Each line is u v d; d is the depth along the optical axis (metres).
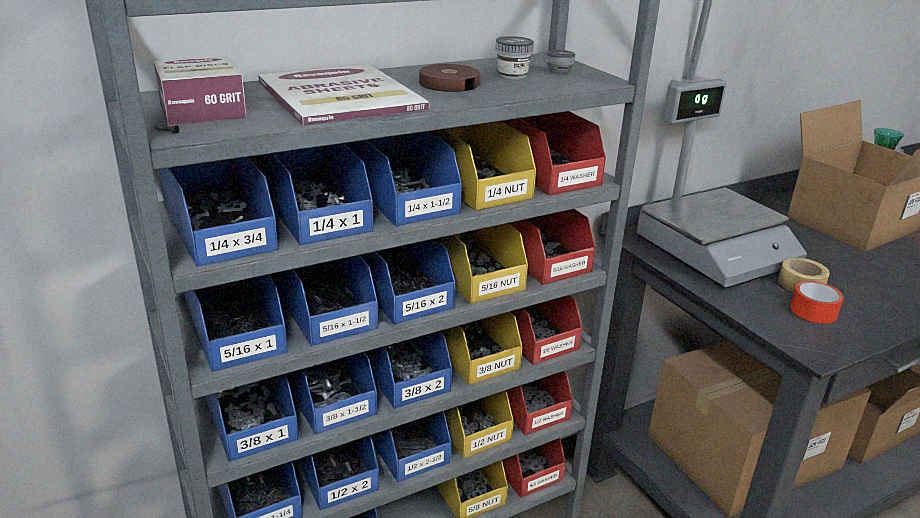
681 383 2.159
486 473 2.025
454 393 1.663
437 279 1.602
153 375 1.635
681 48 1.978
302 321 1.446
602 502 2.370
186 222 1.230
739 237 1.908
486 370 1.696
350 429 1.547
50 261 1.423
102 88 1.314
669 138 2.105
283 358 1.390
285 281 1.505
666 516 2.329
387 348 1.759
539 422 1.876
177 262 1.251
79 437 1.613
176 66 1.237
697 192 2.228
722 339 2.693
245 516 1.532
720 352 2.260
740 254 1.867
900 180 1.970
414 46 1.598
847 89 2.410
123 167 1.374
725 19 2.011
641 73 1.508
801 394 1.644
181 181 1.432
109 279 1.494
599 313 1.789
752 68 2.147
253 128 1.203
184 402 1.319
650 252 2.000
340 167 1.471
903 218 2.096
